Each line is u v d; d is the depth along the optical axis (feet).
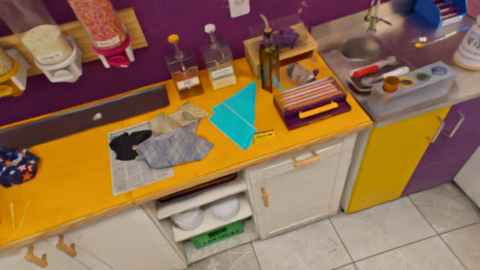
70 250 3.884
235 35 4.640
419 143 4.685
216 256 6.103
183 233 5.191
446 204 6.221
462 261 5.644
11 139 4.381
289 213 5.412
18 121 4.659
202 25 4.375
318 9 4.754
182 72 4.043
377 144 4.366
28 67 4.042
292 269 5.814
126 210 3.871
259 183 4.355
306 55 4.719
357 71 4.351
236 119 4.126
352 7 4.917
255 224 5.424
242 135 3.958
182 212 4.907
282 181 4.544
